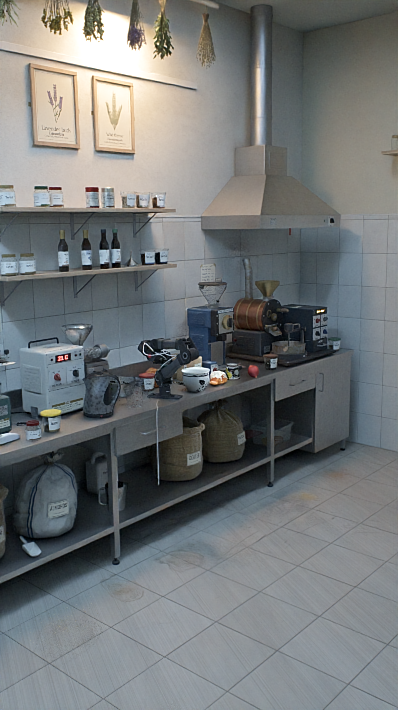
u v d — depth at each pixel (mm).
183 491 4030
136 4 3492
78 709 2547
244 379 4294
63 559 3693
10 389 3681
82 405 3601
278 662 2803
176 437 4099
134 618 3130
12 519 3680
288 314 5061
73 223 3868
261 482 4746
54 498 3401
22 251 3642
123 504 3778
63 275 3565
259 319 4828
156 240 4382
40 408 3475
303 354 4763
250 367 4332
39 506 3388
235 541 3873
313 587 3374
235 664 2794
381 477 4806
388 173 5049
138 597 3307
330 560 3640
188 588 3381
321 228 5483
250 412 5364
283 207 4588
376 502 4380
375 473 4884
